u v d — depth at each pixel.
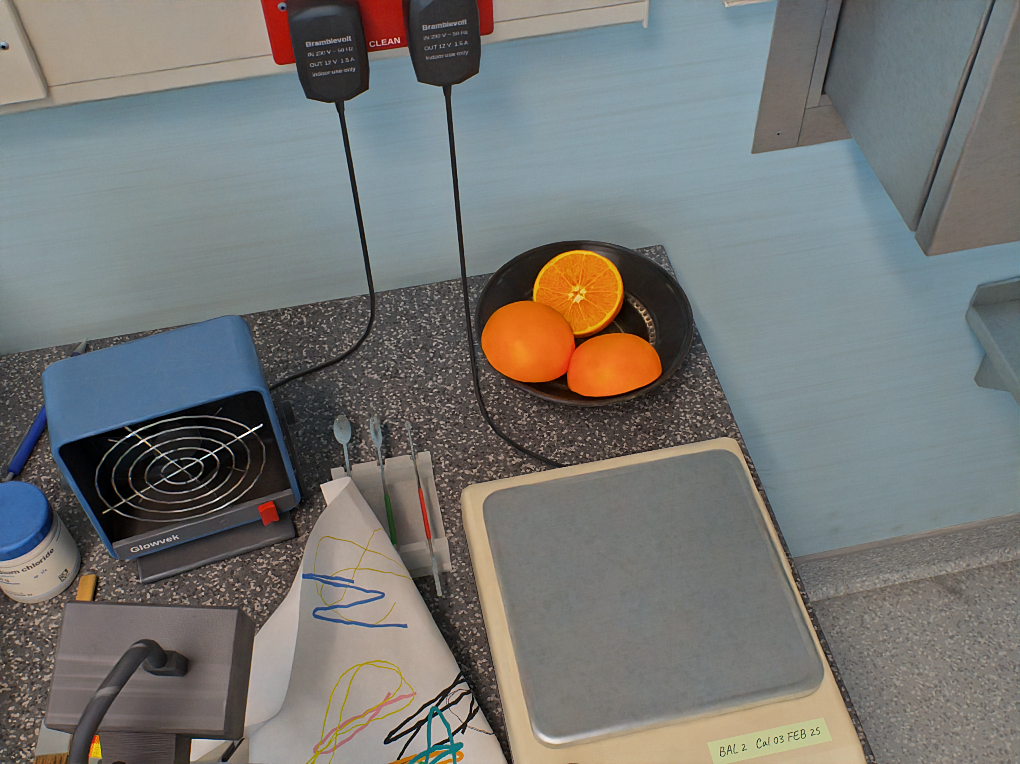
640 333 0.912
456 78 0.745
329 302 0.970
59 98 0.746
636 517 0.736
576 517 0.737
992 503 1.589
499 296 0.917
